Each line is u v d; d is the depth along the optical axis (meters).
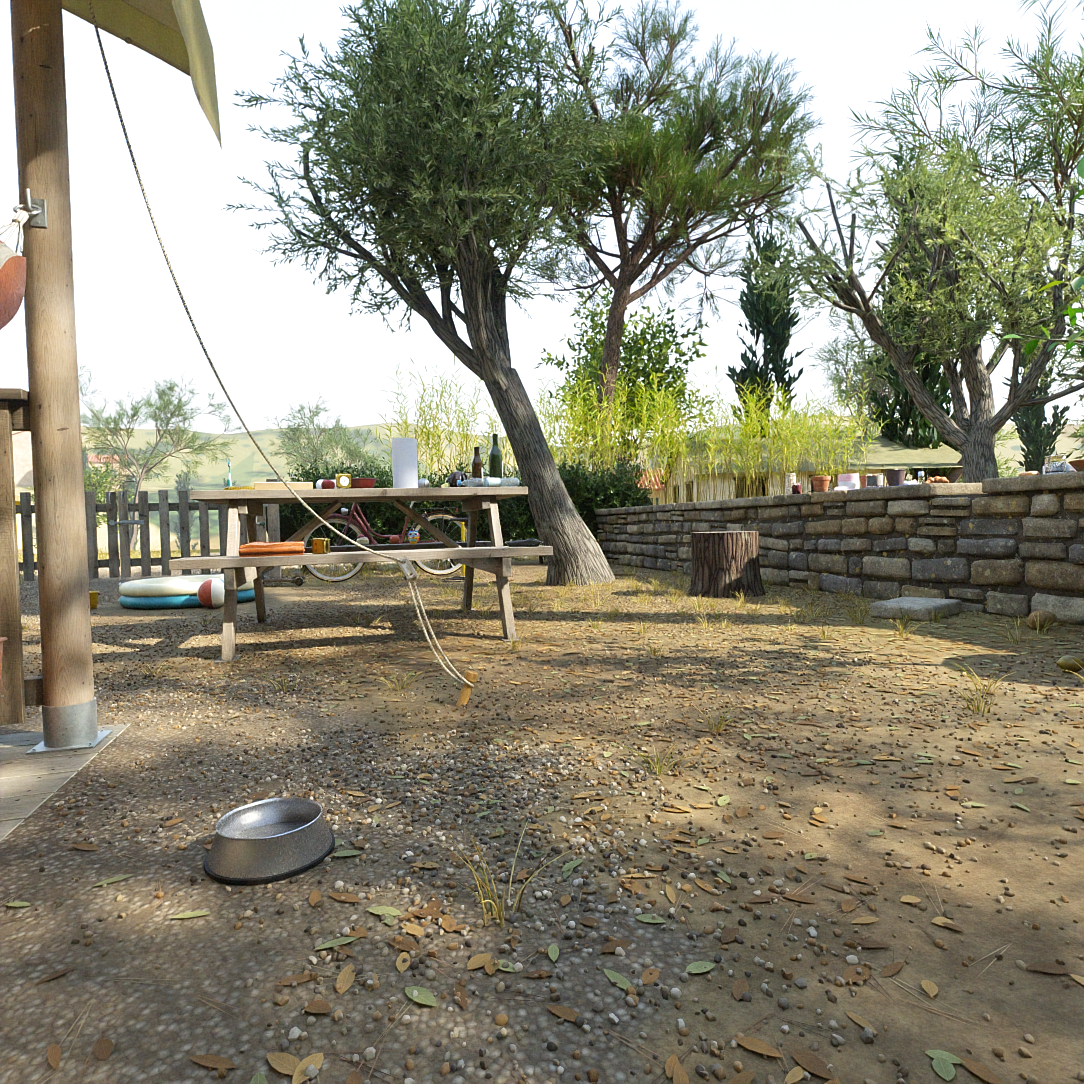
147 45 2.196
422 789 1.438
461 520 7.049
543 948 0.891
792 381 27.269
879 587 4.472
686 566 6.977
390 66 5.425
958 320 7.542
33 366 1.754
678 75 16.717
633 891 1.017
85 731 1.809
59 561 1.773
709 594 4.849
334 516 7.122
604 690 2.245
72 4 2.140
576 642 3.170
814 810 1.280
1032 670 2.363
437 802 1.364
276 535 7.988
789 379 27.155
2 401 1.744
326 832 1.180
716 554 4.841
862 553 4.638
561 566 5.997
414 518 3.782
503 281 6.293
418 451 14.739
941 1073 0.672
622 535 8.604
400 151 5.412
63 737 1.777
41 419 1.756
